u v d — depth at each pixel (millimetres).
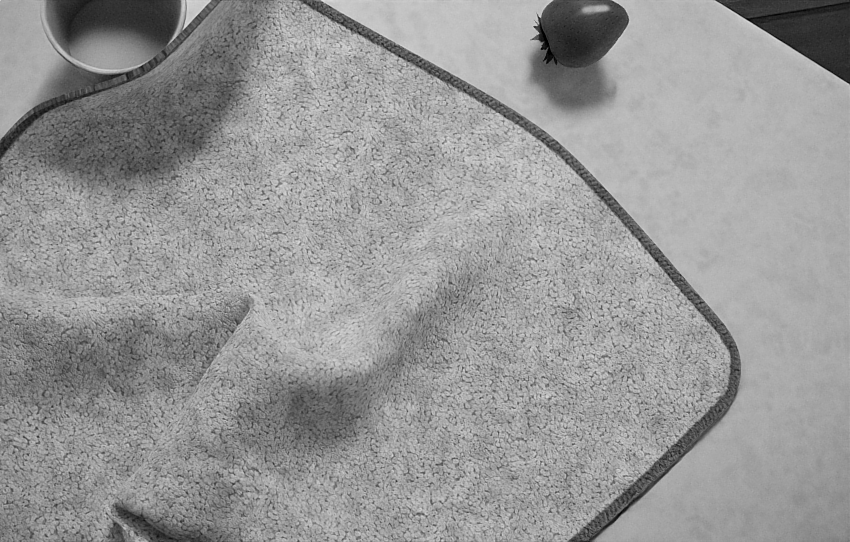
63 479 509
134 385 517
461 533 516
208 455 492
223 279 531
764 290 550
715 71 570
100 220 533
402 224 542
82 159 537
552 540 519
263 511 496
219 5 518
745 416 538
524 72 563
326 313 530
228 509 493
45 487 508
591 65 566
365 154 547
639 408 533
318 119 549
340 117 550
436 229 537
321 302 532
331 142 547
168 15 544
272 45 554
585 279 543
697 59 570
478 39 565
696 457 533
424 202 545
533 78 563
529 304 539
